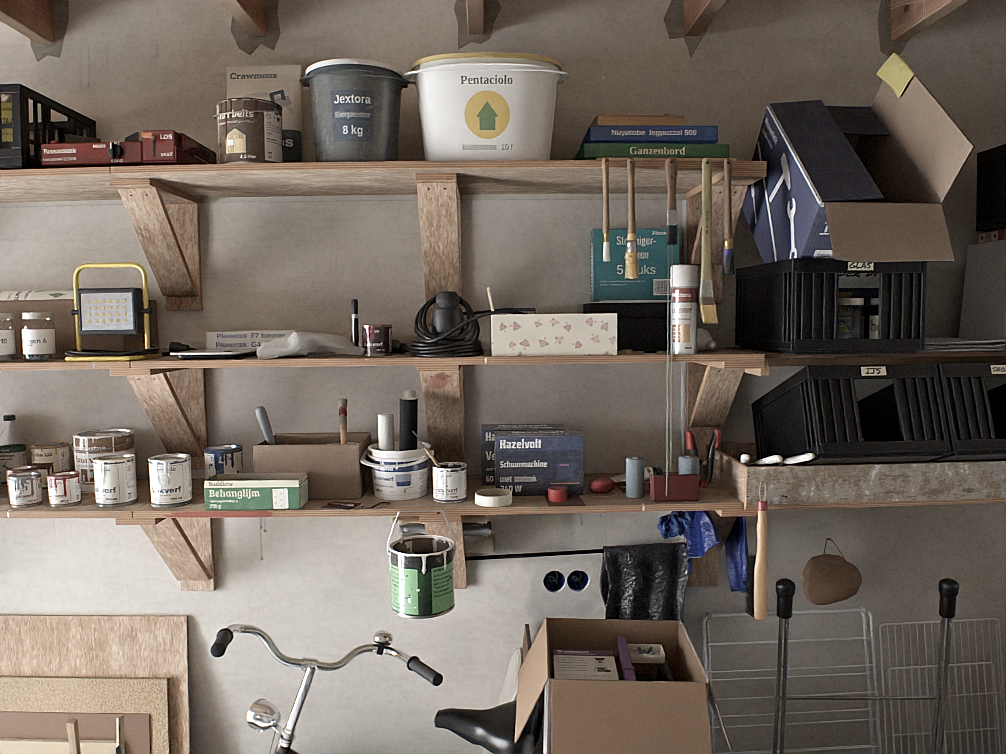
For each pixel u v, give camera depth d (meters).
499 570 2.200
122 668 2.162
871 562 2.231
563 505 1.807
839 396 1.761
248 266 2.108
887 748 2.283
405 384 2.148
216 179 1.816
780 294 1.805
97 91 2.055
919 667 2.217
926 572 2.239
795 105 1.880
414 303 2.129
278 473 1.871
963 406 1.762
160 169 1.715
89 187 1.875
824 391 1.764
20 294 1.913
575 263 2.133
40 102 1.786
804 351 1.729
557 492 1.835
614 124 1.973
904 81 1.745
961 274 2.166
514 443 1.903
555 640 1.916
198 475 2.153
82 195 1.992
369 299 2.125
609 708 1.551
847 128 1.826
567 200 2.117
